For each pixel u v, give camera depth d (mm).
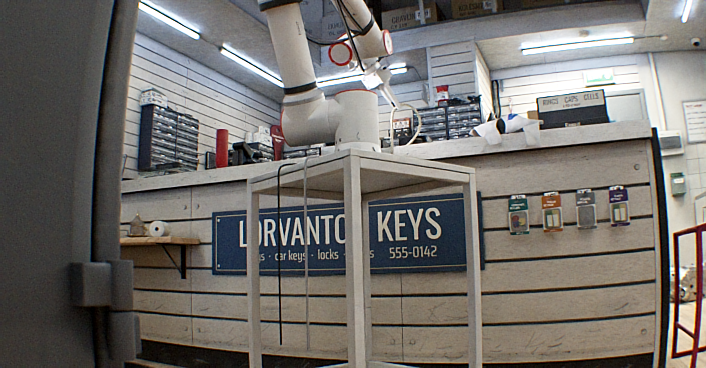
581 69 5009
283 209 1907
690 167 4396
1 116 222
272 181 1288
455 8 4959
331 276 1799
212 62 4991
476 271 1264
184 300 2048
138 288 2179
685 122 4459
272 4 1275
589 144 1526
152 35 4277
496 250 1586
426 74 5518
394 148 1738
